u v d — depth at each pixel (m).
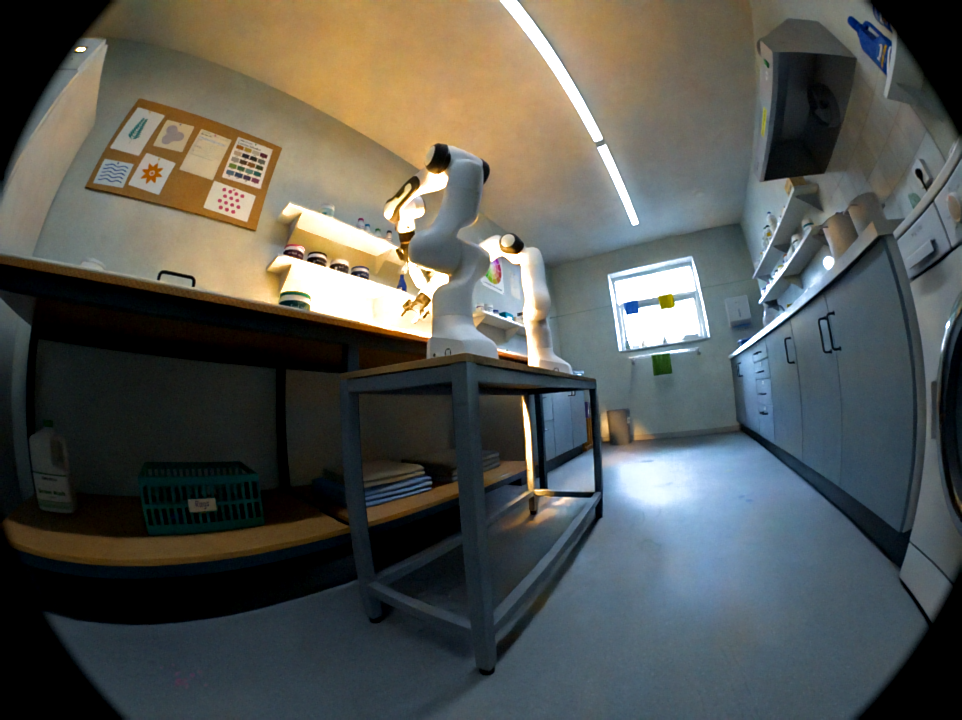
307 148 1.513
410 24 1.076
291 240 1.443
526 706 0.333
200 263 1.018
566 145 2.186
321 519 0.868
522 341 3.478
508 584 0.836
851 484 0.516
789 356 1.195
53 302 0.237
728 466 1.712
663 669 0.354
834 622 0.200
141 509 0.534
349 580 0.823
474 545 0.484
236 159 1.118
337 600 0.691
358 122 1.772
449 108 1.779
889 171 0.354
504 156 2.322
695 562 0.744
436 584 0.846
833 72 0.359
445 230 0.797
